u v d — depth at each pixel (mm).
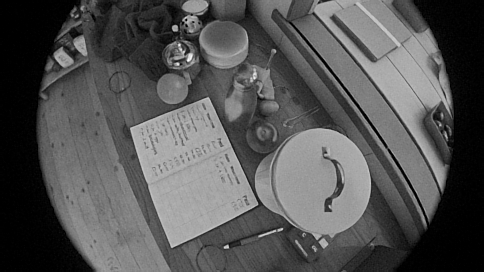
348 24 479
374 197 454
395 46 477
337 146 273
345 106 432
